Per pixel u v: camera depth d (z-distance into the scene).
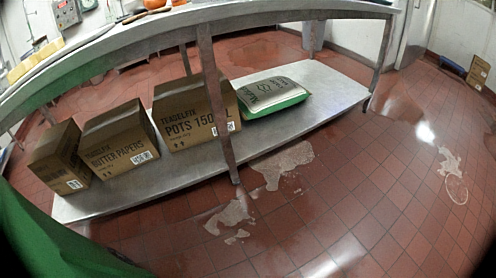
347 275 0.505
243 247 0.677
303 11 0.546
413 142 1.011
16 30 1.066
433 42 2.335
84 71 0.332
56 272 0.100
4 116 0.177
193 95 0.812
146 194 0.693
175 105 0.762
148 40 0.388
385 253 0.531
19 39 1.201
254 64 2.114
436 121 1.132
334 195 0.835
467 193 0.558
